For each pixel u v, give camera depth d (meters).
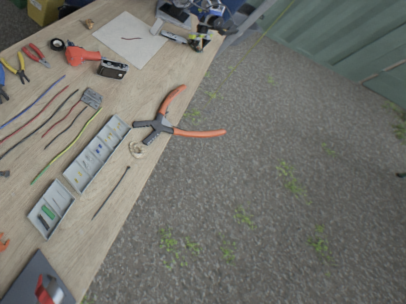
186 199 1.428
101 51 1.111
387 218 1.572
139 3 1.509
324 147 1.908
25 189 0.645
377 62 2.468
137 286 1.108
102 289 1.079
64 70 0.983
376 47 2.427
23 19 2.393
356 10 2.434
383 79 2.505
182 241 1.267
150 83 1.019
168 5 1.507
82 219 0.619
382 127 2.204
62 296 0.426
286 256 1.307
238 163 1.665
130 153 0.774
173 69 1.111
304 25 2.764
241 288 1.172
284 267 1.268
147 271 1.154
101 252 0.578
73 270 0.545
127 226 1.273
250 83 2.316
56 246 0.570
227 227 1.358
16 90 0.869
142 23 1.340
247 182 1.576
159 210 1.358
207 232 1.321
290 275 1.247
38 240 0.572
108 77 0.993
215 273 1.196
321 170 1.747
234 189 1.526
